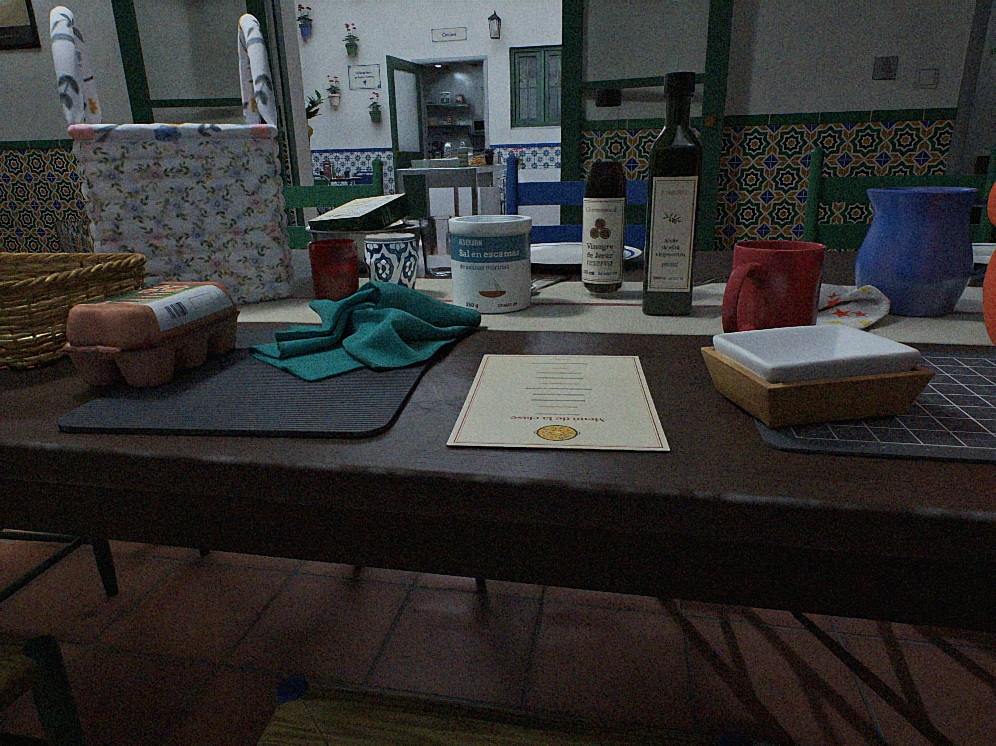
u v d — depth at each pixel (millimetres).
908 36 2618
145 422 483
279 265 905
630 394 526
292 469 423
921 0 2573
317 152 8792
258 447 447
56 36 790
